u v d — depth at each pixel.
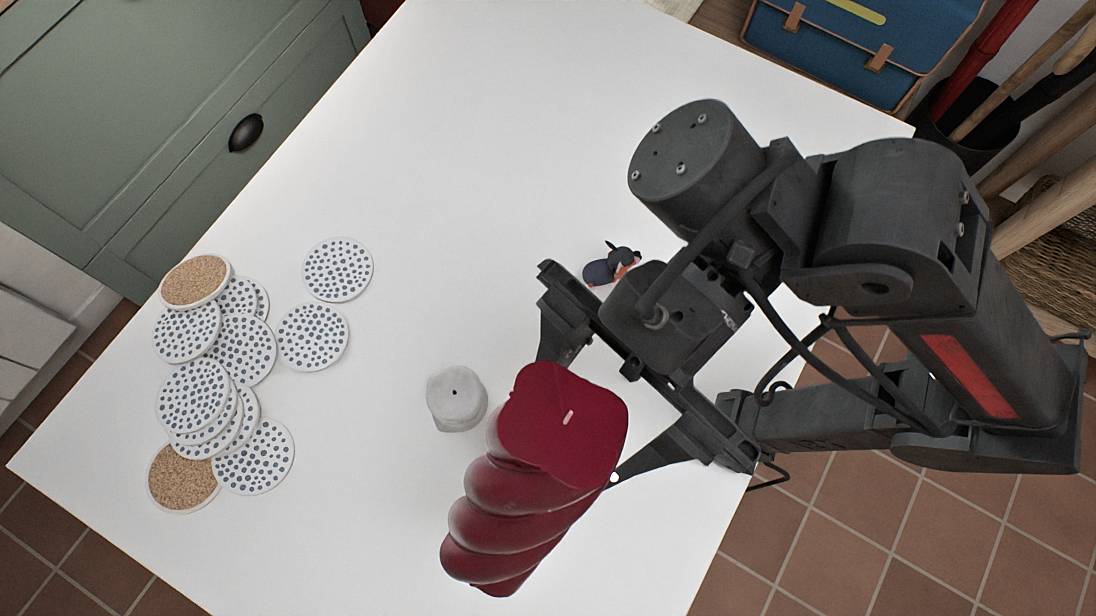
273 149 1.494
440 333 0.891
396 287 0.913
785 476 0.828
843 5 1.196
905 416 0.424
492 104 1.019
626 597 0.780
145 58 1.094
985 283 0.338
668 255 0.933
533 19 1.077
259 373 0.859
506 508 0.345
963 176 0.310
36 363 1.421
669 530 0.806
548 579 0.786
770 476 1.541
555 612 0.774
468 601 0.777
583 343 0.429
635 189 0.335
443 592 0.781
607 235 0.943
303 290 0.911
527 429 0.329
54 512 1.501
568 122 1.009
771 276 0.359
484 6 1.085
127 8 1.023
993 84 1.370
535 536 0.368
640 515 0.812
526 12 1.082
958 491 1.532
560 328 0.381
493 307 0.904
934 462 0.494
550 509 0.332
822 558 1.480
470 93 1.026
